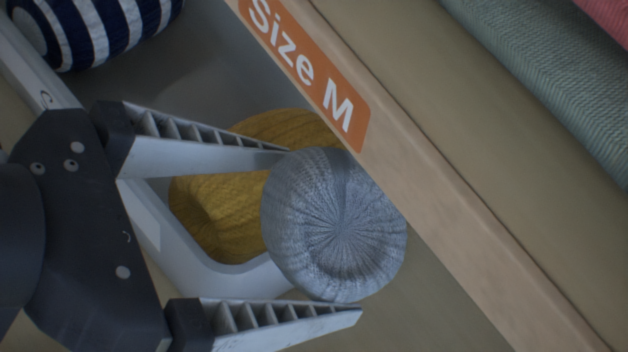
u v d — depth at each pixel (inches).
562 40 14.63
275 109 34.63
